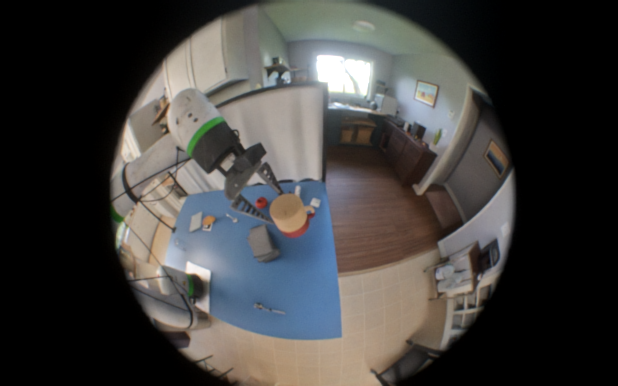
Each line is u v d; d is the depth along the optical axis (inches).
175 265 13.47
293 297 14.29
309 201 25.53
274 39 18.52
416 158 45.47
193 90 2.97
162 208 38.68
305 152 23.93
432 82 19.91
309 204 25.06
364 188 66.19
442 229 43.78
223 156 6.55
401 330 18.07
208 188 28.66
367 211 56.78
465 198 40.97
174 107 2.38
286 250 19.28
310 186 28.16
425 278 30.89
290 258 18.40
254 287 14.89
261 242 15.65
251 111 15.31
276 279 16.09
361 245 46.59
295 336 9.73
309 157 24.82
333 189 66.37
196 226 21.15
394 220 52.40
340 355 16.13
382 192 63.95
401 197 61.08
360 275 38.76
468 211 37.07
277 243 20.06
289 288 15.23
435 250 37.87
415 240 44.08
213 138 5.29
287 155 24.00
